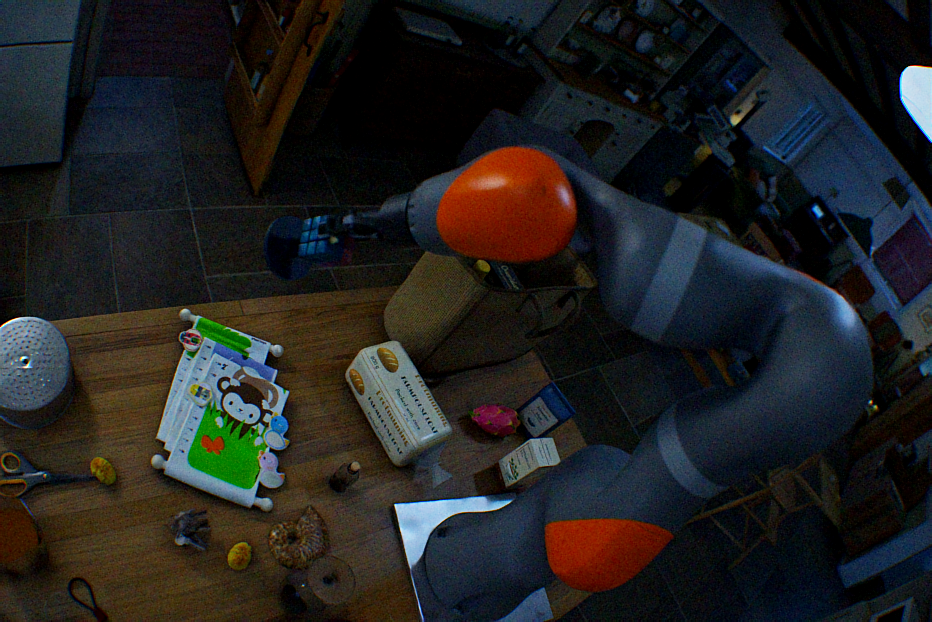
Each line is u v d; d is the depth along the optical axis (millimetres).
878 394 5609
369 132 3173
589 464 776
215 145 2618
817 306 486
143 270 1986
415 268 1153
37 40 1368
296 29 1995
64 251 1793
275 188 2678
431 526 1035
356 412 1119
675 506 628
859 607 1838
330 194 2877
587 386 3081
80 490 706
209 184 2446
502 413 1229
